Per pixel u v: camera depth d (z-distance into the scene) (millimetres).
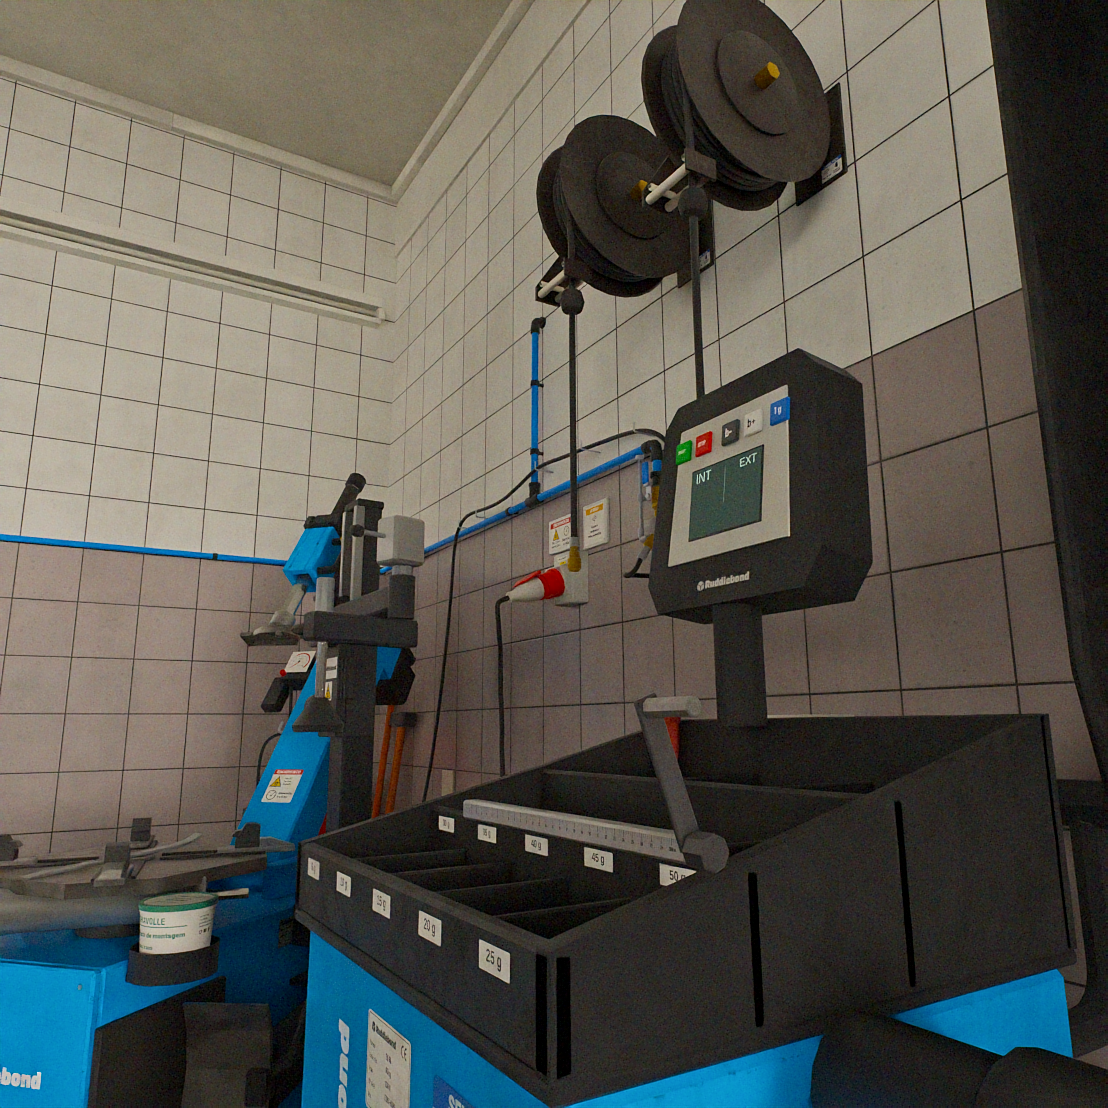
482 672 2765
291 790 2251
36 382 3108
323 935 778
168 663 3173
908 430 1444
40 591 2998
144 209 3422
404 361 3752
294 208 3766
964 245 1387
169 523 3261
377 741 3536
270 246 3676
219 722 3229
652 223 1859
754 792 720
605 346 2314
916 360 1445
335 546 2509
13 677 2911
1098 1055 1097
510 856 777
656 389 2088
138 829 1944
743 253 1859
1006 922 648
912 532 1417
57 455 3101
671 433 1157
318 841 878
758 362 1782
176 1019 1569
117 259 3290
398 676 2800
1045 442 814
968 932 623
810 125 1593
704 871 522
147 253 3356
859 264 1574
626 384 2206
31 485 3041
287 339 3641
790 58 1597
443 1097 561
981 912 635
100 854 1832
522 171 2889
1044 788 706
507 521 2719
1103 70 1033
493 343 2952
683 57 1436
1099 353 894
